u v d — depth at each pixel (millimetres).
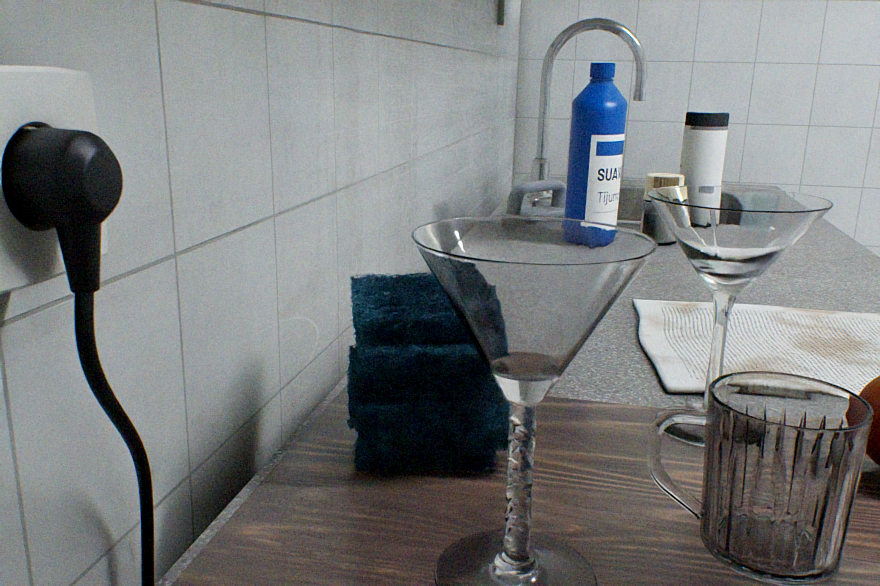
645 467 542
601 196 1154
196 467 552
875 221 2111
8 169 298
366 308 543
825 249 1274
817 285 1050
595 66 1145
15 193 299
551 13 2121
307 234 719
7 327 367
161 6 469
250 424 632
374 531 458
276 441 687
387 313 528
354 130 830
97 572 450
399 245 1047
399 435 510
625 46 2109
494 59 1744
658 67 2108
